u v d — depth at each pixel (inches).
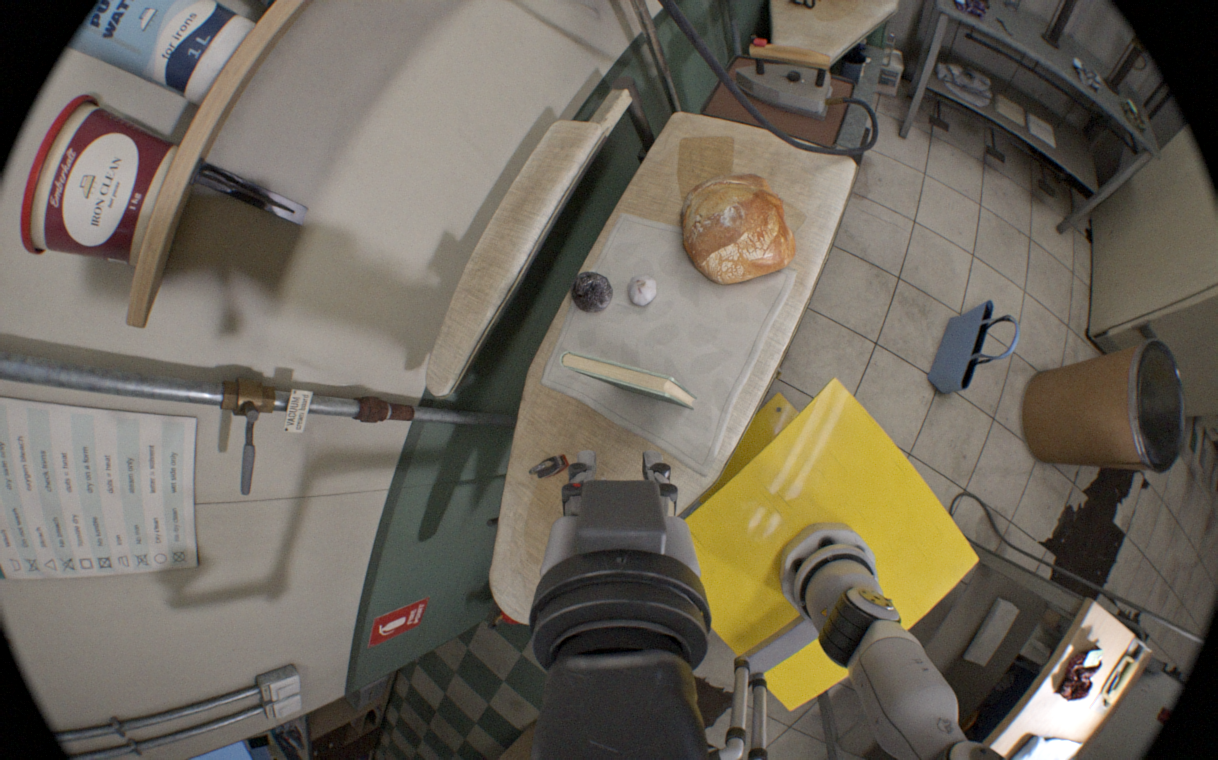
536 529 24.82
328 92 9.62
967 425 39.22
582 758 2.60
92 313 4.47
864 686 7.37
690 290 22.21
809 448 19.49
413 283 20.05
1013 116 22.97
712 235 18.51
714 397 21.09
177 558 10.43
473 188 19.90
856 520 17.88
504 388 33.63
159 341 8.03
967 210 39.32
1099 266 22.75
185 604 10.97
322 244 13.85
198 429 11.08
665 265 22.99
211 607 12.95
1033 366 33.75
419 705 76.75
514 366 33.33
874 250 47.08
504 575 25.64
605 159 28.40
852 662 9.02
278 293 12.93
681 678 3.27
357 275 16.51
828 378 49.30
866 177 47.54
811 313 50.96
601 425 23.72
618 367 14.85
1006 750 8.17
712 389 21.18
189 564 11.24
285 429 13.80
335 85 9.66
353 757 70.57
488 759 66.29
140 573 7.98
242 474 11.25
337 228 14.13
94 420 5.34
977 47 22.74
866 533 17.52
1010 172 33.91
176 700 8.82
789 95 19.27
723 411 20.81
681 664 3.48
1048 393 28.03
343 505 22.27
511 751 51.15
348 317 17.23
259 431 14.61
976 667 22.45
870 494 17.72
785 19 20.25
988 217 37.37
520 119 19.38
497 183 21.18
